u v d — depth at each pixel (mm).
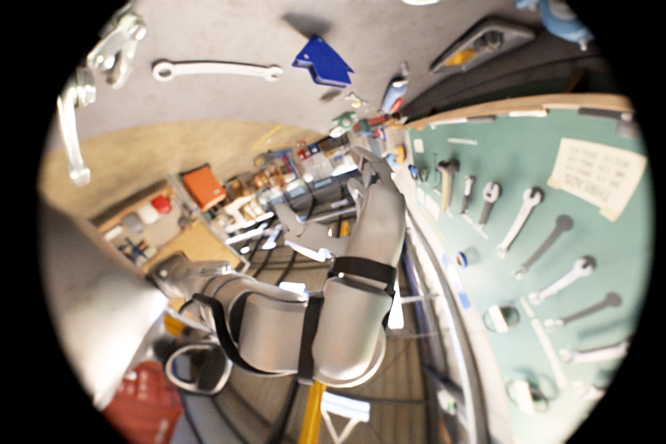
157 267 78
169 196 809
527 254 150
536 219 122
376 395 1367
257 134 1714
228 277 83
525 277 148
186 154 789
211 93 72
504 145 167
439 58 120
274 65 89
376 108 538
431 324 1309
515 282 182
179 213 2033
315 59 78
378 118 831
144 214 487
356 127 905
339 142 6273
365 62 143
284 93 170
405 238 2948
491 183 246
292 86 158
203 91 61
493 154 217
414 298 890
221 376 80
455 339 448
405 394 1200
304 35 59
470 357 308
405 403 887
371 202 80
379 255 69
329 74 97
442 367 780
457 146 373
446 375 676
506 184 202
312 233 96
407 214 1630
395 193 84
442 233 745
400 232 71
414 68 174
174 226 2421
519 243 179
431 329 1252
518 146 128
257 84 110
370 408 1120
